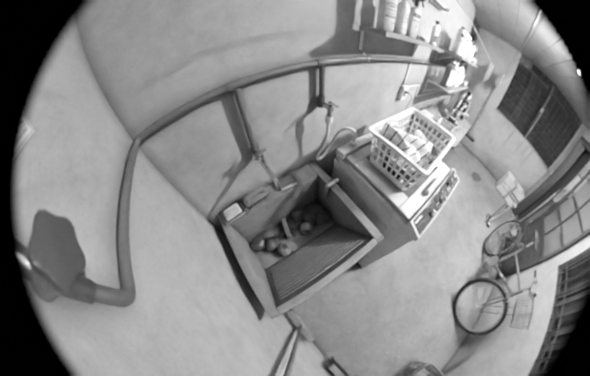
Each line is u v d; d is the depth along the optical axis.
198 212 0.698
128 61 0.158
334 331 1.149
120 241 0.150
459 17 0.479
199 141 0.492
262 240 0.966
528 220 1.272
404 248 1.520
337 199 0.878
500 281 1.018
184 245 0.418
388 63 0.687
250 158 0.701
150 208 0.319
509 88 1.394
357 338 1.099
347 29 0.440
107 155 0.184
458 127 1.279
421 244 1.526
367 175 0.799
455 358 0.725
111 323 0.066
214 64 0.338
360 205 0.948
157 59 0.218
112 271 0.119
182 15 0.168
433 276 1.330
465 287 1.034
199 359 0.170
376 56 0.592
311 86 0.596
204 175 0.605
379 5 0.305
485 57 1.055
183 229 0.465
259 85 0.478
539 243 0.604
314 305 1.283
